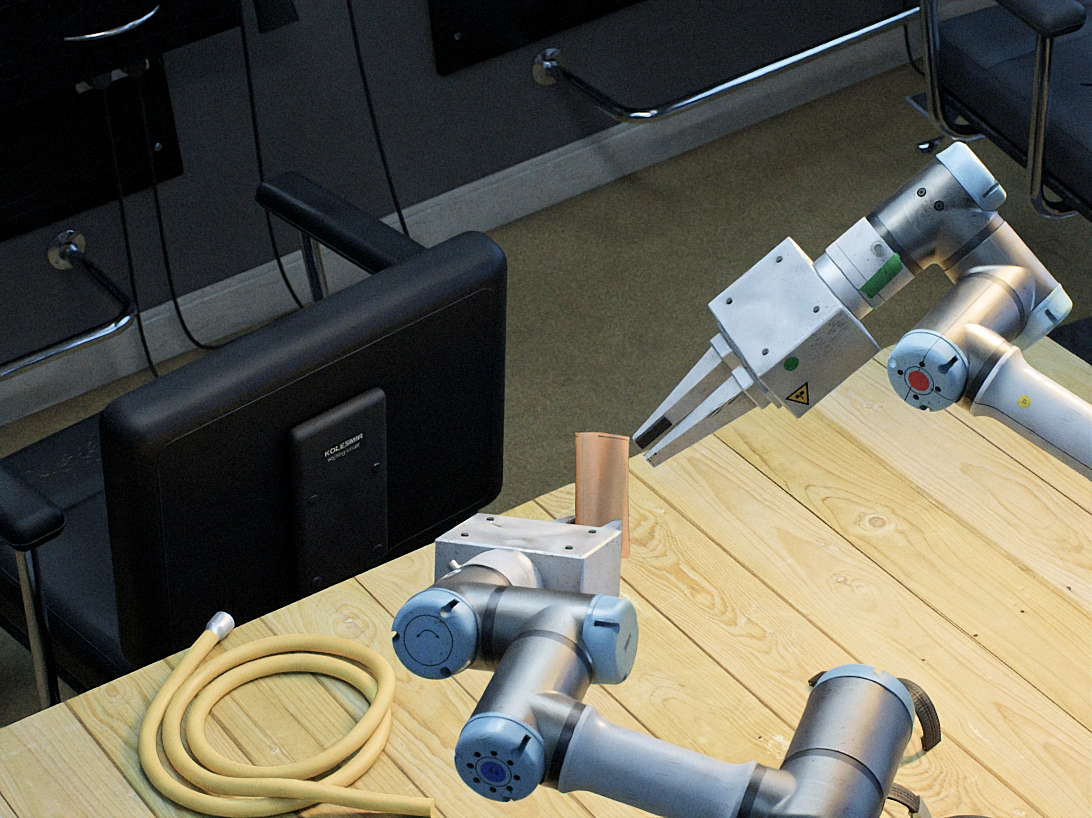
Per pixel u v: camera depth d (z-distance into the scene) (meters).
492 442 3.400
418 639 2.214
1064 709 2.818
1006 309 2.455
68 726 2.934
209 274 4.838
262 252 4.874
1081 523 3.045
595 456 2.514
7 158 4.534
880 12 5.352
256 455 3.156
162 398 3.059
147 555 3.140
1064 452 2.399
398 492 3.343
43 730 2.933
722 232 5.005
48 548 3.503
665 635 2.962
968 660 2.889
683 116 5.197
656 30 5.104
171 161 4.688
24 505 3.195
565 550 2.342
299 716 2.914
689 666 2.920
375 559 3.351
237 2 4.258
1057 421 2.396
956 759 2.776
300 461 3.177
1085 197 3.943
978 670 2.875
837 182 5.101
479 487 3.433
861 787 2.102
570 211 5.106
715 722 2.850
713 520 3.107
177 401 3.060
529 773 2.100
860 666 2.190
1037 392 2.403
